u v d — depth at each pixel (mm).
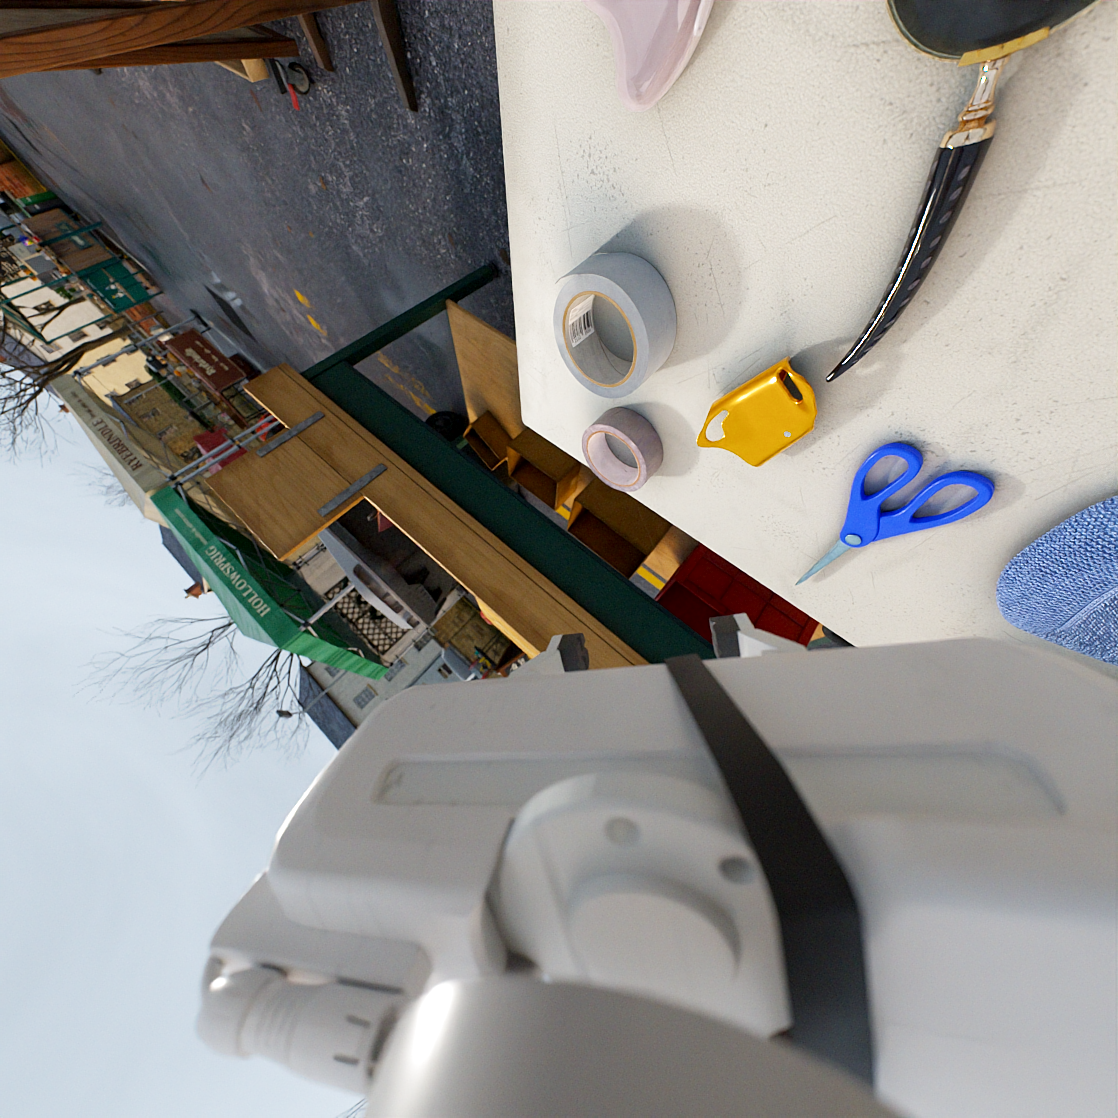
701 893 67
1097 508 232
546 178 326
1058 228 182
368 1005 68
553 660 166
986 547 295
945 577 333
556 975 83
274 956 81
